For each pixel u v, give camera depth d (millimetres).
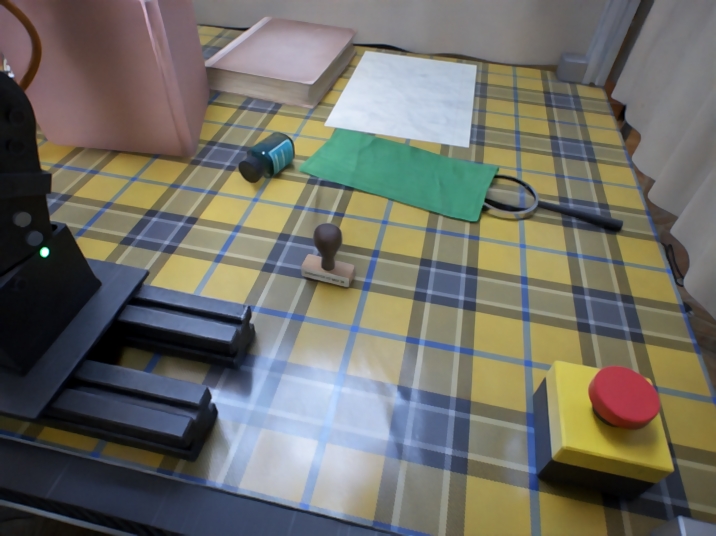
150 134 571
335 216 521
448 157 604
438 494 317
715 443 353
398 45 884
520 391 376
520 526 305
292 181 564
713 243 441
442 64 839
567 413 305
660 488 327
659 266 490
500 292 452
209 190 543
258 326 409
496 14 808
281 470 323
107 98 541
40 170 286
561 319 432
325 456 331
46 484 312
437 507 311
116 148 590
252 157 537
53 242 316
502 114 715
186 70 572
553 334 419
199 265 457
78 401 309
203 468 321
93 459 327
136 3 462
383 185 564
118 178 551
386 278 458
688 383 389
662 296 459
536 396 362
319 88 721
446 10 823
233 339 351
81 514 327
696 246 493
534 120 706
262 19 846
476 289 453
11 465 319
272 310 422
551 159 629
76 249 338
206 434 338
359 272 462
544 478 325
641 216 549
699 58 521
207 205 524
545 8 789
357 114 691
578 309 442
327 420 351
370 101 723
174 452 316
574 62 790
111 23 479
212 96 709
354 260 473
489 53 854
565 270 478
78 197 522
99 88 532
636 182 600
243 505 309
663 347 415
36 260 305
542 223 531
